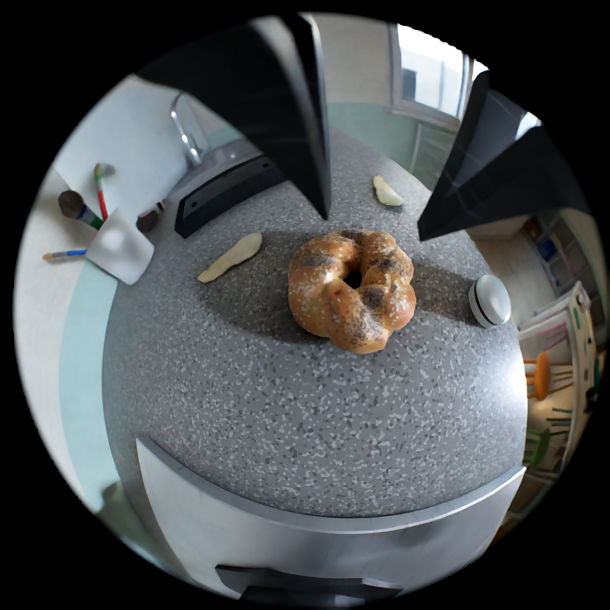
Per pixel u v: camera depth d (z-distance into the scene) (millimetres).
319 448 84
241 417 97
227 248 156
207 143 518
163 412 101
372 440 82
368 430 85
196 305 136
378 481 68
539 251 842
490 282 84
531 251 958
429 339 99
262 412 97
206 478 76
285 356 109
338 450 82
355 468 75
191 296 141
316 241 105
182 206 205
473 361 86
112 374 124
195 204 172
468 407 75
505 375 73
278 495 71
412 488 60
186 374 113
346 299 87
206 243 168
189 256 165
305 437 88
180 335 127
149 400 106
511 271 944
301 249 107
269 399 100
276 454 85
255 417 96
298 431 90
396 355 99
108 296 178
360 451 80
